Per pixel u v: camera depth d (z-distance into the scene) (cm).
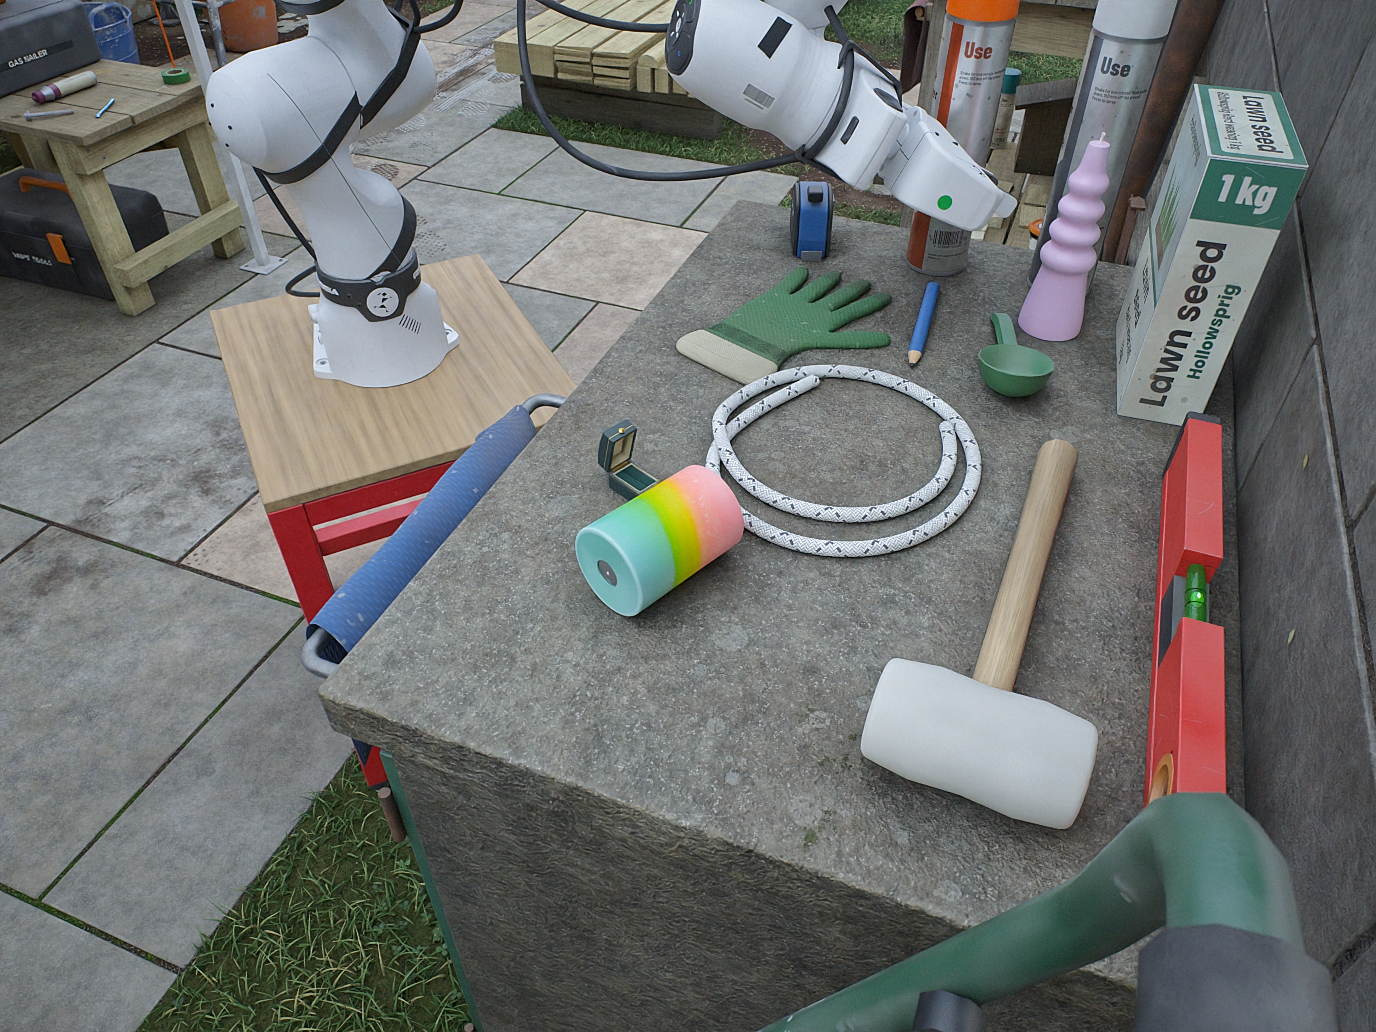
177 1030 119.3
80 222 238.8
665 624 67.3
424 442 114.4
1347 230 68.3
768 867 55.5
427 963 125.7
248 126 97.0
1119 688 63.4
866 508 74.7
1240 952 18.3
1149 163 109.3
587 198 297.8
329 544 164.8
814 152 79.9
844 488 78.2
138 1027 119.7
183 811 141.5
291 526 109.6
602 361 91.8
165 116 232.7
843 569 71.4
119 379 223.5
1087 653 65.6
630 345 93.9
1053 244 91.1
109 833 138.8
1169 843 22.1
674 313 98.4
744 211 116.1
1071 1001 52.5
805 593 69.6
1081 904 30.8
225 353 128.3
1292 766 52.6
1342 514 55.8
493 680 63.5
